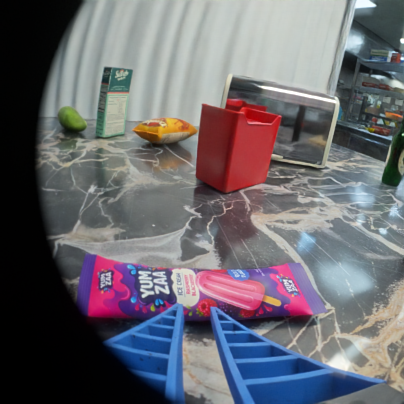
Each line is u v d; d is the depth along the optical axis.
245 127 0.376
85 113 0.562
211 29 0.796
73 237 0.150
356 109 6.465
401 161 0.668
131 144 0.476
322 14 1.129
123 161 0.372
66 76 0.459
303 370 0.064
